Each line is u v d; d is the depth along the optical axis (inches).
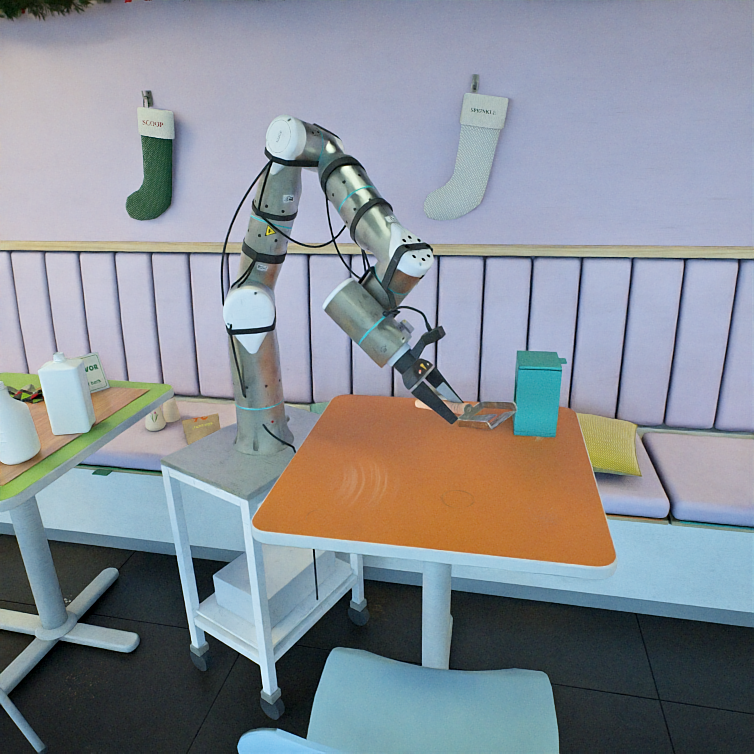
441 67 77.01
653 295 78.40
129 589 81.03
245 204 89.03
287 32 79.31
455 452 54.28
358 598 72.07
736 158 73.86
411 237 49.65
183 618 75.73
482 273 82.61
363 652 48.24
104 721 62.18
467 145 78.29
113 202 93.35
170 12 81.46
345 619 74.93
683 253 76.22
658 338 79.53
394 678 45.19
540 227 81.54
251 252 55.07
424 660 61.35
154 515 83.59
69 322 97.99
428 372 52.08
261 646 58.42
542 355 57.25
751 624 72.01
